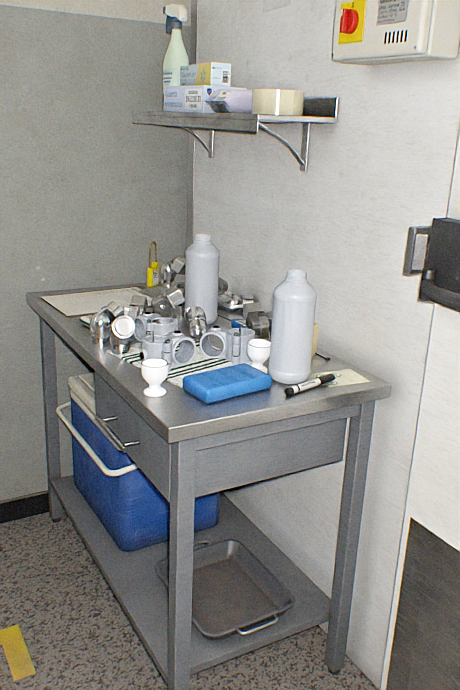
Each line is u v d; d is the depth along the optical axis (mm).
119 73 1926
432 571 1243
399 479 1424
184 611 1309
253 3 1677
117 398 1445
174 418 1177
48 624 1737
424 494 1237
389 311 1387
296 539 1812
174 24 1812
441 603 1233
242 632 1459
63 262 2010
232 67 1799
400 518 1436
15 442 2106
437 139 1222
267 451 1341
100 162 1975
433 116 1223
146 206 2085
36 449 2148
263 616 1508
